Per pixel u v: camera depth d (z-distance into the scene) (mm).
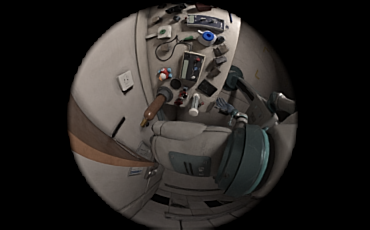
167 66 373
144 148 659
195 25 106
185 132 57
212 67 314
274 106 136
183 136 57
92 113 109
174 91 531
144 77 400
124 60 185
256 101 304
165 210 440
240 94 1082
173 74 416
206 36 140
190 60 282
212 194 1432
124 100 313
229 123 330
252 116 352
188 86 468
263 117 228
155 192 1217
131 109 398
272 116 152
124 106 325
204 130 53
